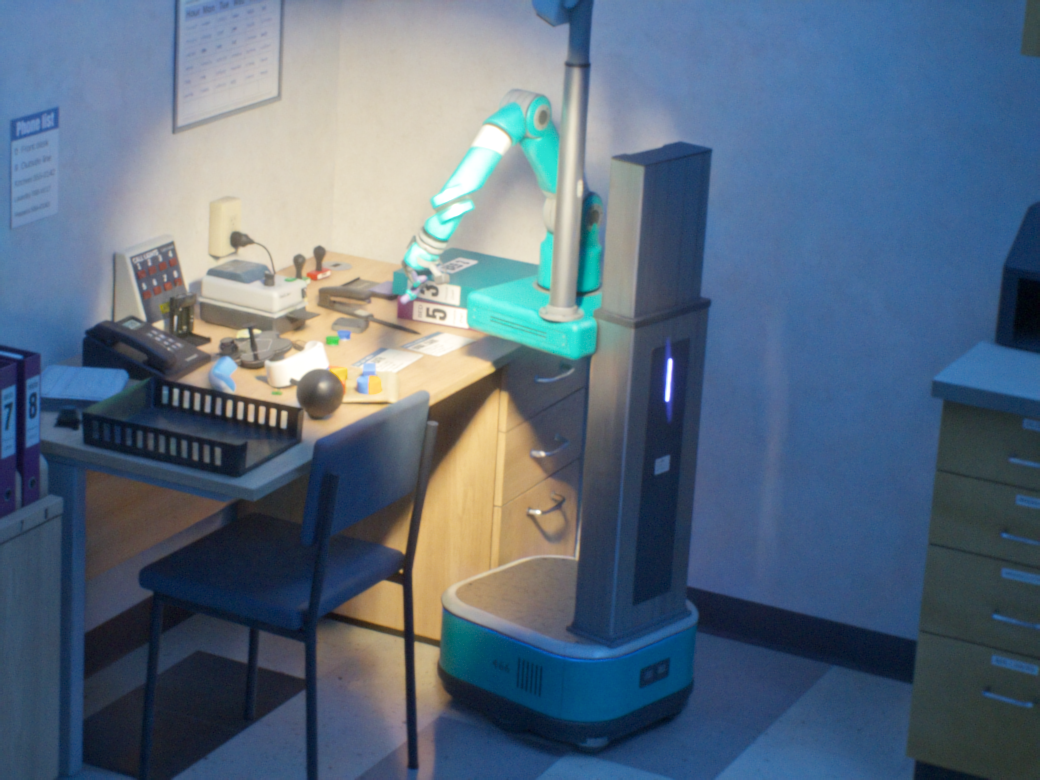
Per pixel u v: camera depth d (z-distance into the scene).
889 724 6.077
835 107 6.055
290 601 5.368
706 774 5.797
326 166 6.655
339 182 6.697
